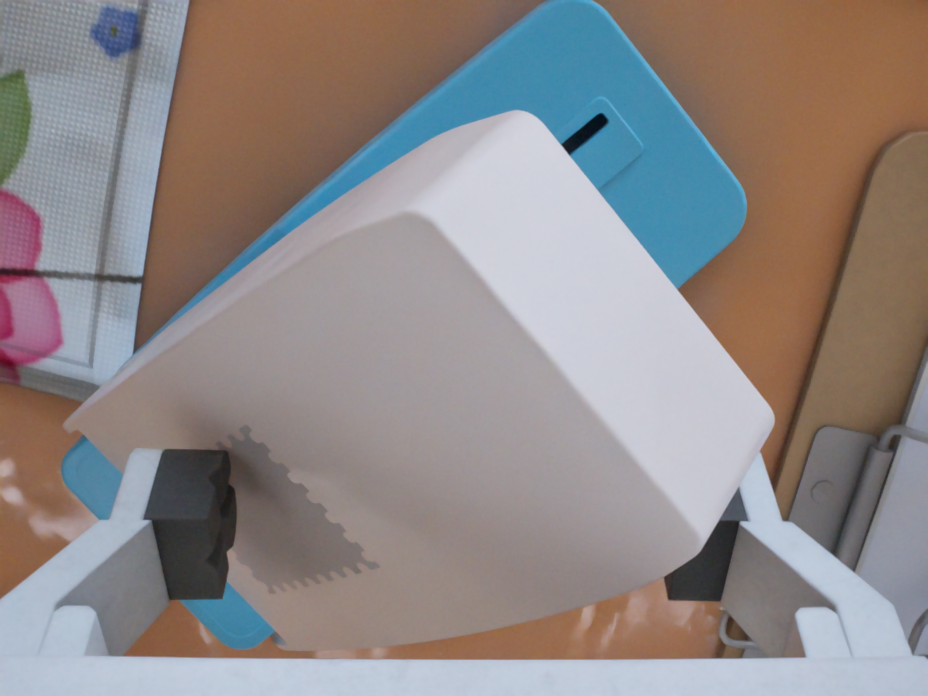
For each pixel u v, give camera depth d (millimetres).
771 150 250
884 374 260
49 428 267
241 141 249
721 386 144
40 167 248
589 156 231
